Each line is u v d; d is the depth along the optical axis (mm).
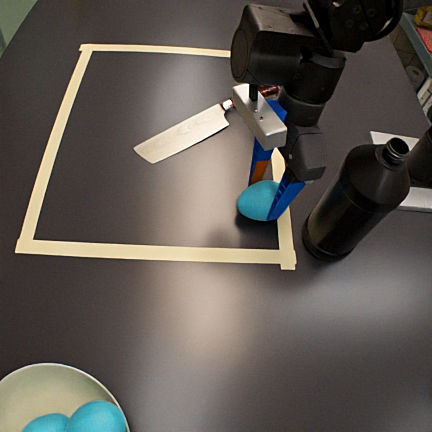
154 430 406
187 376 441
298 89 366
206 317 480
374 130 676
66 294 474
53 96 641
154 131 619
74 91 650
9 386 385
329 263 533
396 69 788
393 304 511
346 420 428
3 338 435
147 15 788
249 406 430
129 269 500
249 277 512
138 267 503
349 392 446
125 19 774
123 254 509
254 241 539
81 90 653
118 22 767
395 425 426
